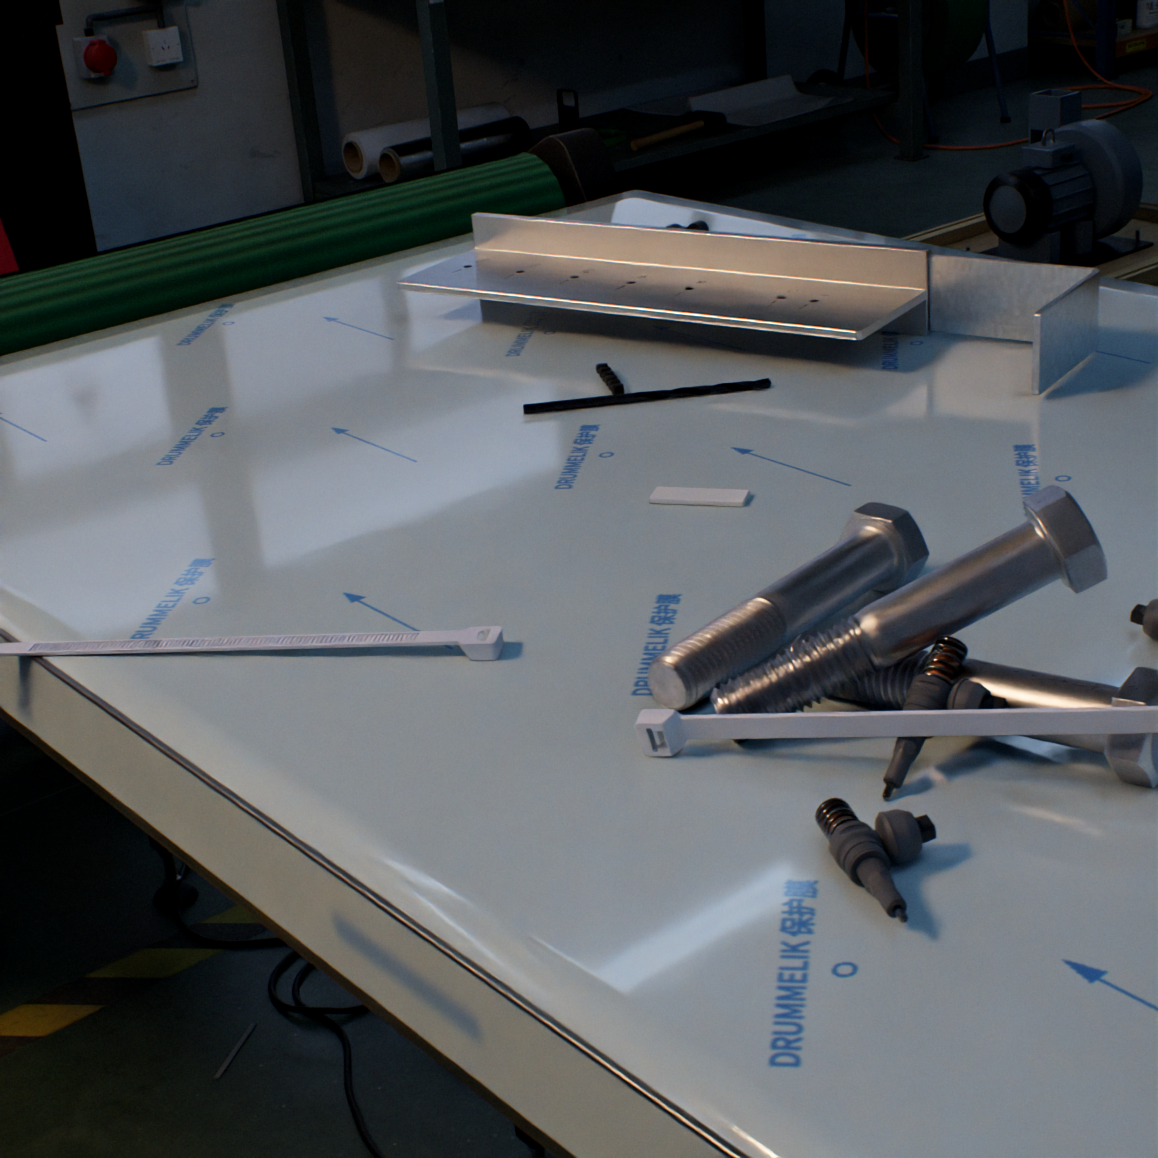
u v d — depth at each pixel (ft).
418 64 17.516
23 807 8.198
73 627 2.083
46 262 8.231
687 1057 1.330
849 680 1.701
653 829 1.608
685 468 2.378
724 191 17.925
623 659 1.905
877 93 18.529
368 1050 6.461
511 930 1.488
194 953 7.069
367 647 1.978
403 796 1.691
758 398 2.600
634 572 2.099
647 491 2.317
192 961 7.023
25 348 3.171
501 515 2.284
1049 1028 1.328
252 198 16.812
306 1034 6.571
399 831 1.637
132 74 15.766
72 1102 6.337
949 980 1.386
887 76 19.723
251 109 16.576
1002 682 1.661
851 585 1.917
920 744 1.636
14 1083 6.455
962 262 2.726
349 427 2.625
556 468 2.415
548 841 1.604
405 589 2.106
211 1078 6.393
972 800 1.610
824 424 2.485
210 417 2.713
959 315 2.760
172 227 16.403
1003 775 1.643
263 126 16.692
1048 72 22.211
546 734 1.775
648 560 2.126
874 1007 1.364
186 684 1.932
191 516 2.362
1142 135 18.667
